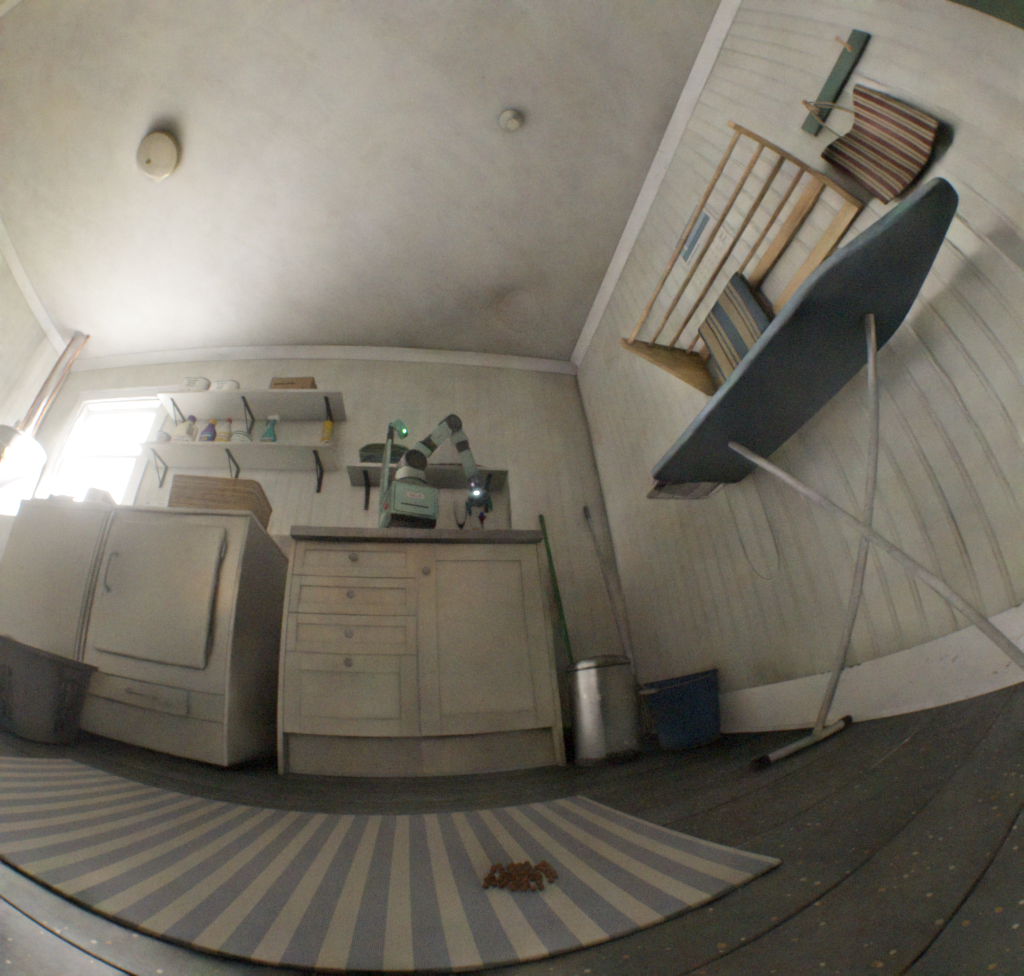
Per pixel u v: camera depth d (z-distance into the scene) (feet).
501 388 9.353
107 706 2.721
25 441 4.509
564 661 6.606
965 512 1.906
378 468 6.912
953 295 1.826
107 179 3.721
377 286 7.553
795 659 3.479
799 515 3.636
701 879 0.988
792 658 3.521
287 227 5.992
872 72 1.681
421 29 3.463
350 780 3.512
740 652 4.311
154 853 0.867
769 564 4.014
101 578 3.361
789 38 2.377
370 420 8.151
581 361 9.749
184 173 4.390
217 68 3.050
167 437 6.368
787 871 0.861
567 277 7.871
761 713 3.756
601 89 4.527
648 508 6.679
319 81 3.856
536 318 8.778
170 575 3.602
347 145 4.939
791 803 1.473
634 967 0.589
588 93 4.595
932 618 2.095
